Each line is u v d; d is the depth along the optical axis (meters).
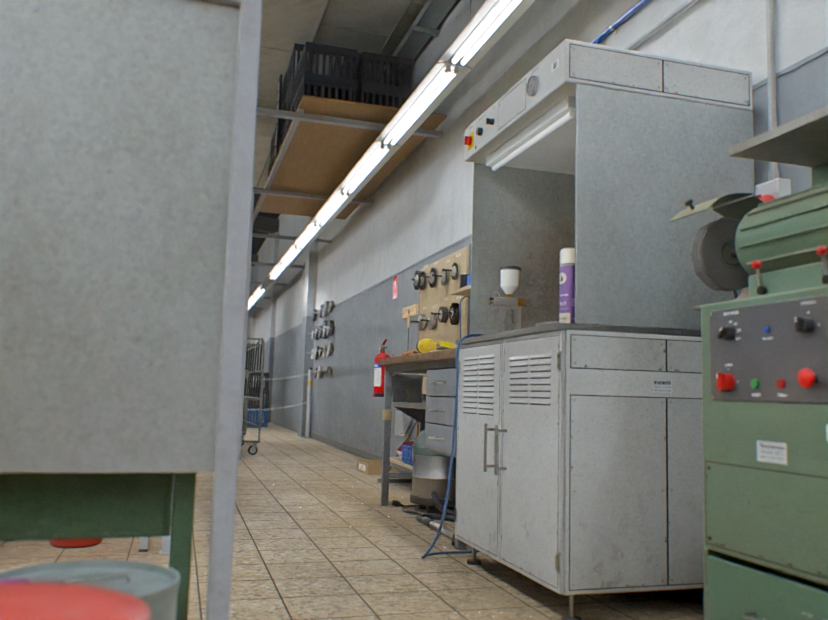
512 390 2.635
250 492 4.978
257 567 2.883
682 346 2.435
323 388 10.295
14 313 1.370
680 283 2.457
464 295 4.882
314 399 10.923
